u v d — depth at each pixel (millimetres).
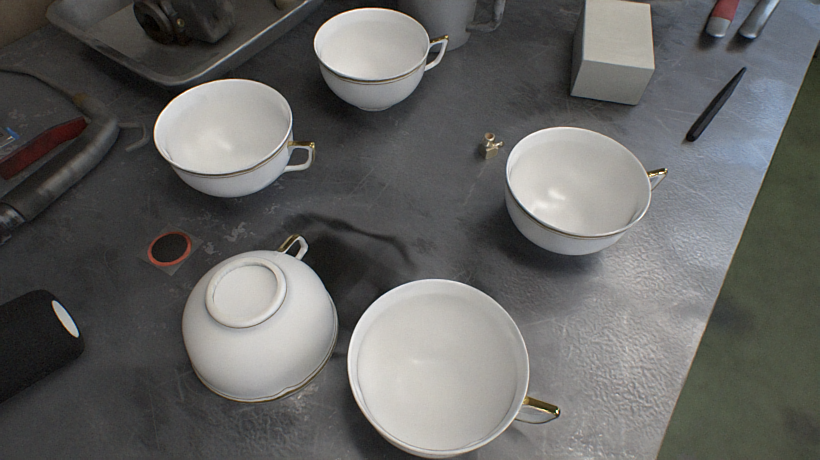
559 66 505
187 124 398
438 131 450
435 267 371
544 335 342
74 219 388
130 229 384
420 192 410
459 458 298
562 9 560
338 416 310
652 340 342
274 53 507
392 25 461
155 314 345
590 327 346
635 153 440
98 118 419
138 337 336
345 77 405
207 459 295
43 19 524
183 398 314
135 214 392
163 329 339
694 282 368
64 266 365
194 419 307
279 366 293
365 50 477
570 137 378
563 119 462
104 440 300
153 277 361
